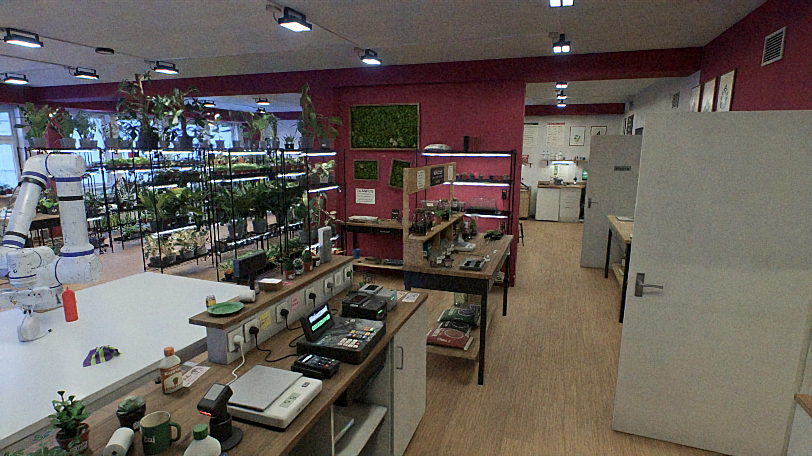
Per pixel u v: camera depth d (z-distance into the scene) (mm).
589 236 6690
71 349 2031
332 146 6191
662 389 2704
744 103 3417
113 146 7590
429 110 5779
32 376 1791
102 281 5960
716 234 2459
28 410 1561
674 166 2477
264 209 5778
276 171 6022
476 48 4714
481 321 3311
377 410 2244
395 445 2347
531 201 11611
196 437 1062
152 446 1281
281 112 13270
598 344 4122
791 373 2442
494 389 3344
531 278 6203
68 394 1663
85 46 4651
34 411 1555
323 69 6033
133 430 1383
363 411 2234
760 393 2514
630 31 3998
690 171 2453
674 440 2730
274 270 6105
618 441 2757
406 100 5859
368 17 3611
